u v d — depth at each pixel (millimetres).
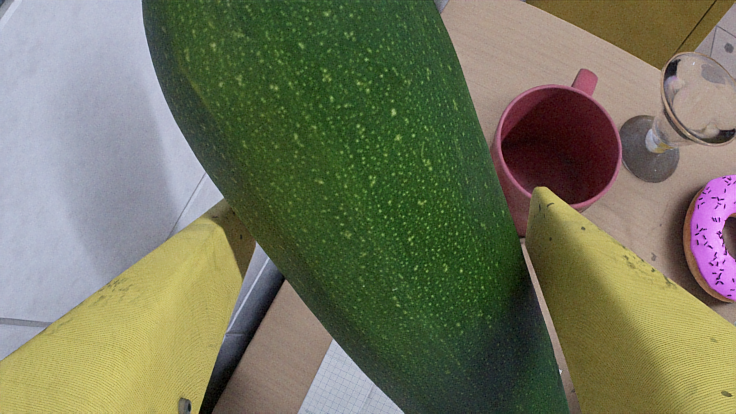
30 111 128
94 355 54
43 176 145
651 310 61
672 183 375
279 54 65
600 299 70
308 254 82
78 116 149
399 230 79
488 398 97
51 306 173
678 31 938
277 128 70
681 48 980
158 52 73
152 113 187
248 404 365
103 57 148
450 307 87
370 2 68
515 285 95
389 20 70
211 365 83
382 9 69
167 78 74
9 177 130
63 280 175
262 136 71
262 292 412
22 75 119
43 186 146
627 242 368
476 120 87
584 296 76
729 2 776
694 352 52
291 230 80
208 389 394
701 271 329
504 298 92
